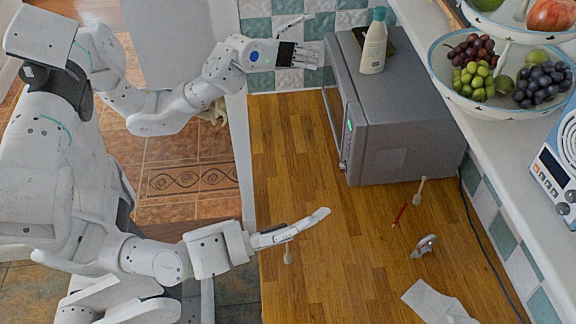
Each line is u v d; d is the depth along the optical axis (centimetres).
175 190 244.5
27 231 76.5
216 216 231.4
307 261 109.7
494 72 79.8
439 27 103.9
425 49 97.7
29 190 69.4
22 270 212.8
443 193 123.1
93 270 93.4
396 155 115.7
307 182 127.4
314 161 133.1
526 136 78.0
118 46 107.9
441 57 85.7
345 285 105.0
